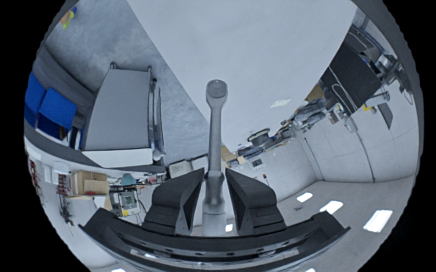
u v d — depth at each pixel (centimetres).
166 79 117.4
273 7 16.6
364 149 178.0
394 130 77.5
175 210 5.2
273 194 6.1
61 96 37.0
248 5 15.8
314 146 426.9
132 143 56.5
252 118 71.0
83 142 53.7
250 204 5.7
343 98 95.8
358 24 77.0
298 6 16.1
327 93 257.1
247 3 15.4
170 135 241.0
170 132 229.2
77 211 94.1
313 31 23.3
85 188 45.2
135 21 53.3
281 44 26.8
